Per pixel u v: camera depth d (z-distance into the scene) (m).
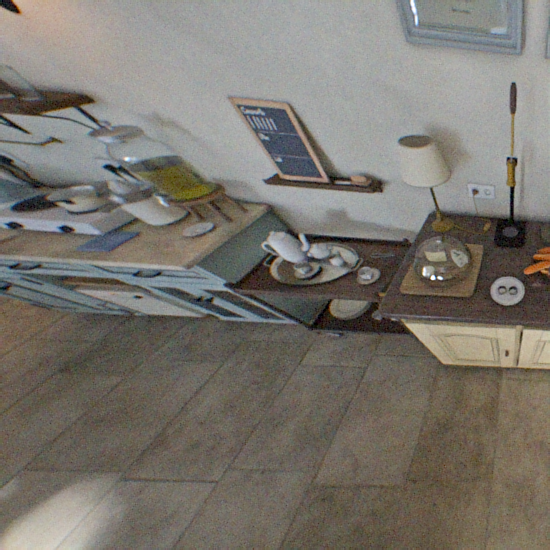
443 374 1.588
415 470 1.253
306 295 1.109
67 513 1.057
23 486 1.099
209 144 1.042
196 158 1.100
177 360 1.509
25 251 0.972
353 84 0.845
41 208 1.033
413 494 1.192
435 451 1.313
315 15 0.705
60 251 0.987
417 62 0.789
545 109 0.895
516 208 1.298
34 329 1.555
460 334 1.010
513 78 0.819
